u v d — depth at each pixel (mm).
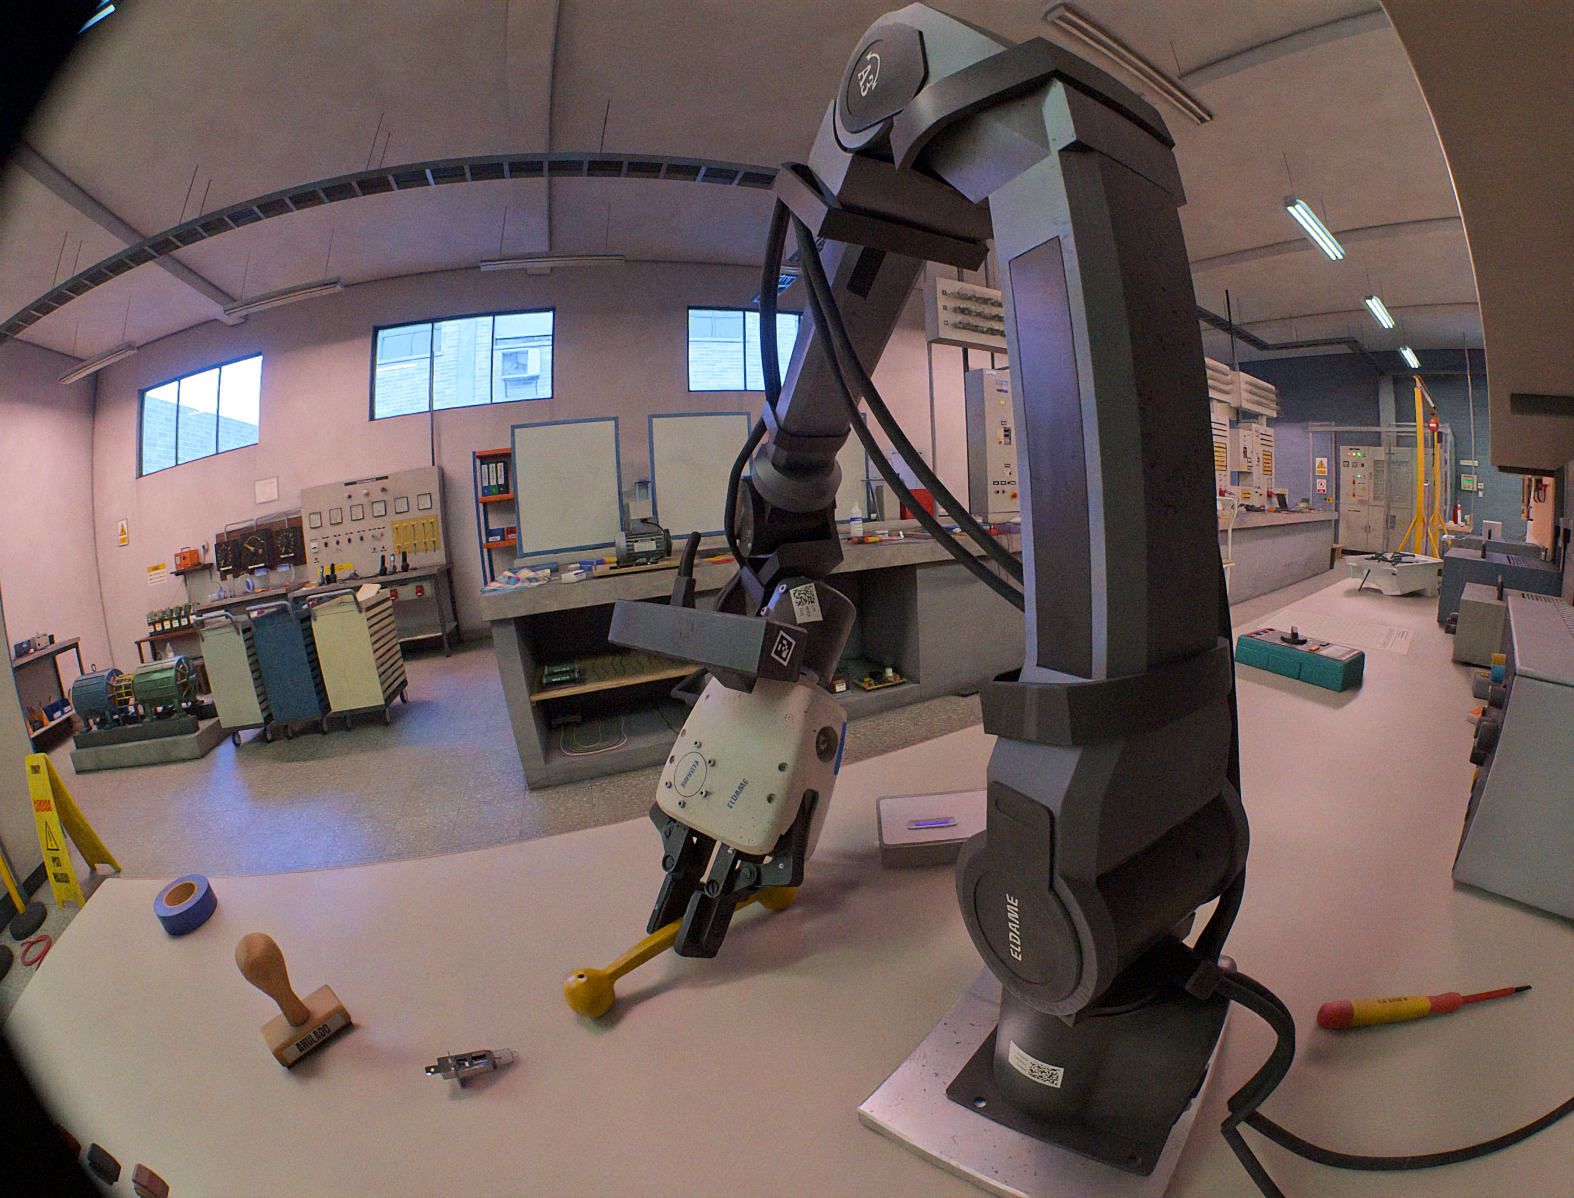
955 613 2980
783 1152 156
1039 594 143
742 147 3131
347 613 2234
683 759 313
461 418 4201
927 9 112
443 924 261
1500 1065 94
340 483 3474
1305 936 241
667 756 2275
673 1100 177
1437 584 955
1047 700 128
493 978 228
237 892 200
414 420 3937
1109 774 122
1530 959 139
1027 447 138
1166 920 133
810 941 296
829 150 176
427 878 302
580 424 2824
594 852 372
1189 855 141
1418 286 4140
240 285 2140
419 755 2151
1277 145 2602
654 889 337
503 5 1188
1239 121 2459
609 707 2665
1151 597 122
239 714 1801
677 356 5245
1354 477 7772
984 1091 176
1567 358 213
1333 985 198
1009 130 112
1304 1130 124
